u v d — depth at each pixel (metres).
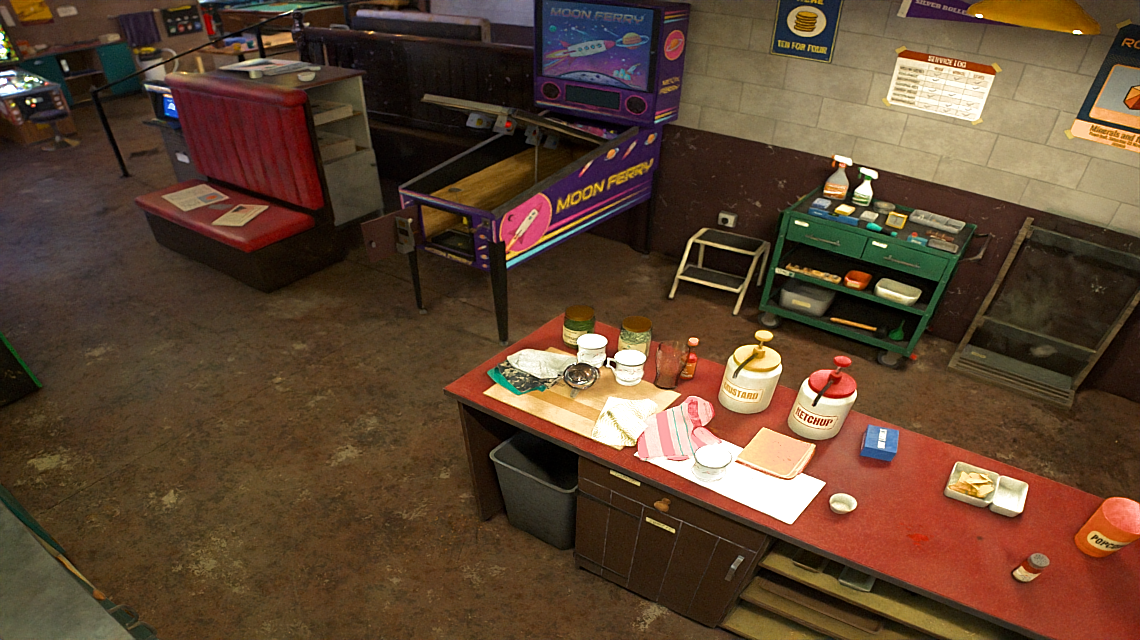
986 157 2.901
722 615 2.006
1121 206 2.682
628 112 3.437
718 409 1.868
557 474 2.598
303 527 2.455
